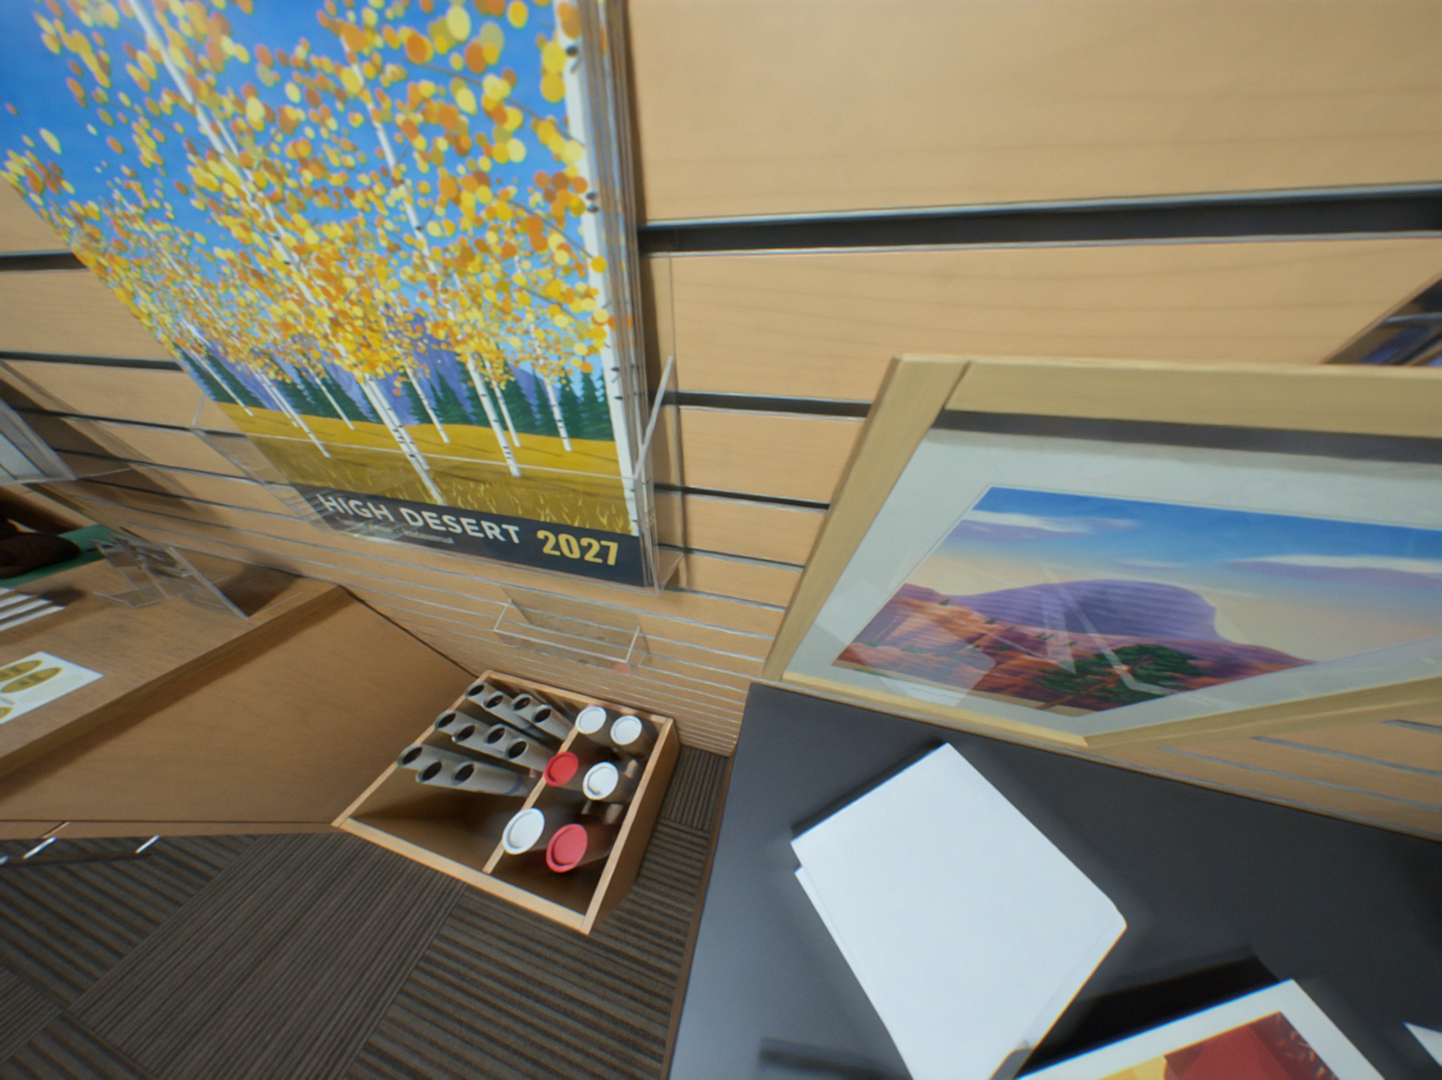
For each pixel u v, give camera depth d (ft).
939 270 0.375
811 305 0.427
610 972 2.183
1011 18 0.261
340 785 2.236
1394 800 0.943
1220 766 1.035
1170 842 0.999
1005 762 1.180
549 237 0.365
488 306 0.430
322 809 2.166
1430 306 0.309
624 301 0.410
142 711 1.409
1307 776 0.957
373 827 1.802
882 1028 0.719
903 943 0.766
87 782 1.325
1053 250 0.344
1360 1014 0.747
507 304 0.423
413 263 0.419
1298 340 0.348
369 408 0.601
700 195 0.377
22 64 0.383
